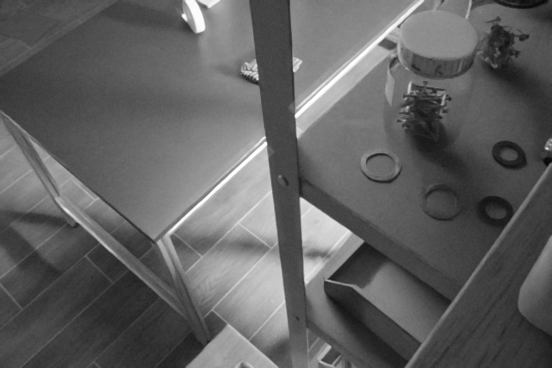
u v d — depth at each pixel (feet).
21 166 7.935
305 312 2.330
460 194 1.546
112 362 6.125
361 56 5.595
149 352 6.176
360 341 2.325
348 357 2.344
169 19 5.888
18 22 10.029
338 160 1.642
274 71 1.328
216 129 4.892
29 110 5.165
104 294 6.640
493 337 0.612
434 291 2.433
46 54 5.650
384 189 1.570
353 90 1.816
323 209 1.629
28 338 6.340
